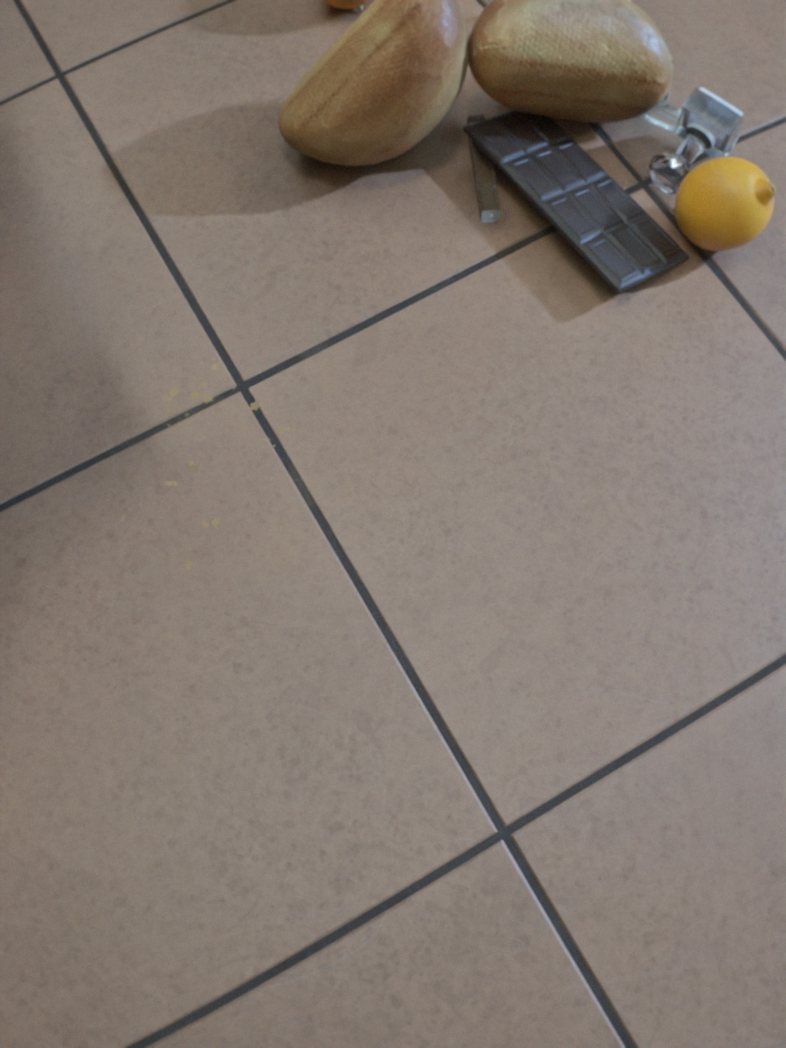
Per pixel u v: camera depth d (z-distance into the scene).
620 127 0.643
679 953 0.468
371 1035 0.460
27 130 0.658
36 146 0.652
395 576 0.540
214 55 0.676
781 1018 0.454
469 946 0.473
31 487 0.564
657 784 0.497
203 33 0.684
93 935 0.479
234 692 0.519
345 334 0.595
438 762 0.504
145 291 0.608
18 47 0.688
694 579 0.534
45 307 0.606
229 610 0.535
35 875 0.489
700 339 0.586
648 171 0.630
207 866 0.489
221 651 0.527
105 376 0.588
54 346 0.596
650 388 0.575
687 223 0.579
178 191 0.635
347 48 0.569
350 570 0.542
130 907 0.483
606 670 0.518
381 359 0.588
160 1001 0.467
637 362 0.582
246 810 0.498
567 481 0.556
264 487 0.560
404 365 0.586
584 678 0.517
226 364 0.590
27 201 0.635
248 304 0.603
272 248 0.617
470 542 0.545
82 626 0.534
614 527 0.546
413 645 0.526
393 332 0.594
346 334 0.595
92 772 0.507
